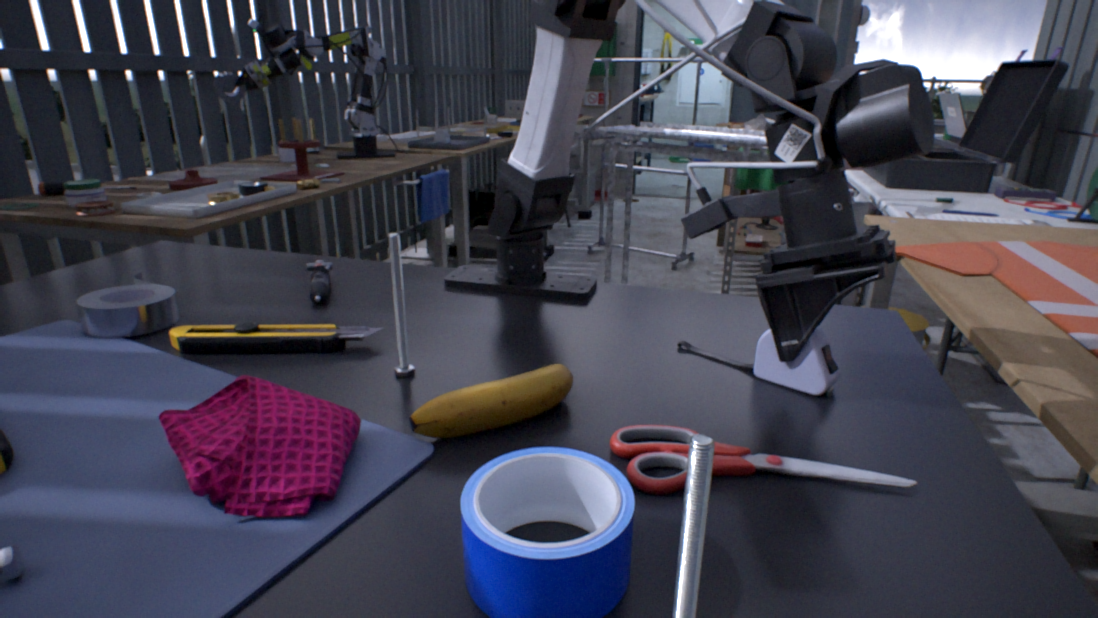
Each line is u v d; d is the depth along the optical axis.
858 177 2.427
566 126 0.719
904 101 0.450
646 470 0.452
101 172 1.878
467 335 0.681
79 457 0.452
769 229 3.483
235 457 0.400
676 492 0.428
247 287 0.822
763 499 0.423
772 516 0.406
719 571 0.360
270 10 2.421
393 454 0.460
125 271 0.879
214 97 2.260
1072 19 2.138
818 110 0.490
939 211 1.818
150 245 1.011
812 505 0.417
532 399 0.498
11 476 0.430
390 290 0.818
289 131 2.574
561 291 0.794
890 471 0.455
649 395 0.558
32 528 0.381
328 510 0.401
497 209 0.777
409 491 0.425
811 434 0.501
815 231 0.518
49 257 1.756
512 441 0.485
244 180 1.801
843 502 0.421
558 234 4.574
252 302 0.769
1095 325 0.805
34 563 0.354
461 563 0.364
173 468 0.441
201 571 0.350
